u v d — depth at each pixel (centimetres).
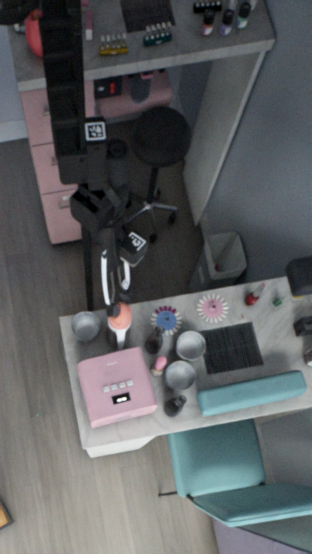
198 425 84.2
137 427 84.3
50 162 123.8
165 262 172.4
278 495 83.6
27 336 167.8
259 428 152.6
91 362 75.3
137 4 102.6
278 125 106.7
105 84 102.4
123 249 52.0
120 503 157.0
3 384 164.7
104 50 97.4
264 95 110.6
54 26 39.9
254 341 88.5
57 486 158.2
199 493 112.0
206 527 155.4
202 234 174.3
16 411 163.0
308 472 124.1
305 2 88.6
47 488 158.1
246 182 129.4
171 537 154.9
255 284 89.0
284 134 104.8
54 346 167.1
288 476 137.8
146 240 51.8
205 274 144.8
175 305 88.4
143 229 174.9
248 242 135.5
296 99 97.5
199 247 173.4
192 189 169.6
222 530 136.4
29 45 95.1
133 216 165.5
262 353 86.5
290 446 132.5
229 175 140.4
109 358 75.4
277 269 120.4
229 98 123.7
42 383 164.7
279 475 144.6
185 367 83.8
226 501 85.9
